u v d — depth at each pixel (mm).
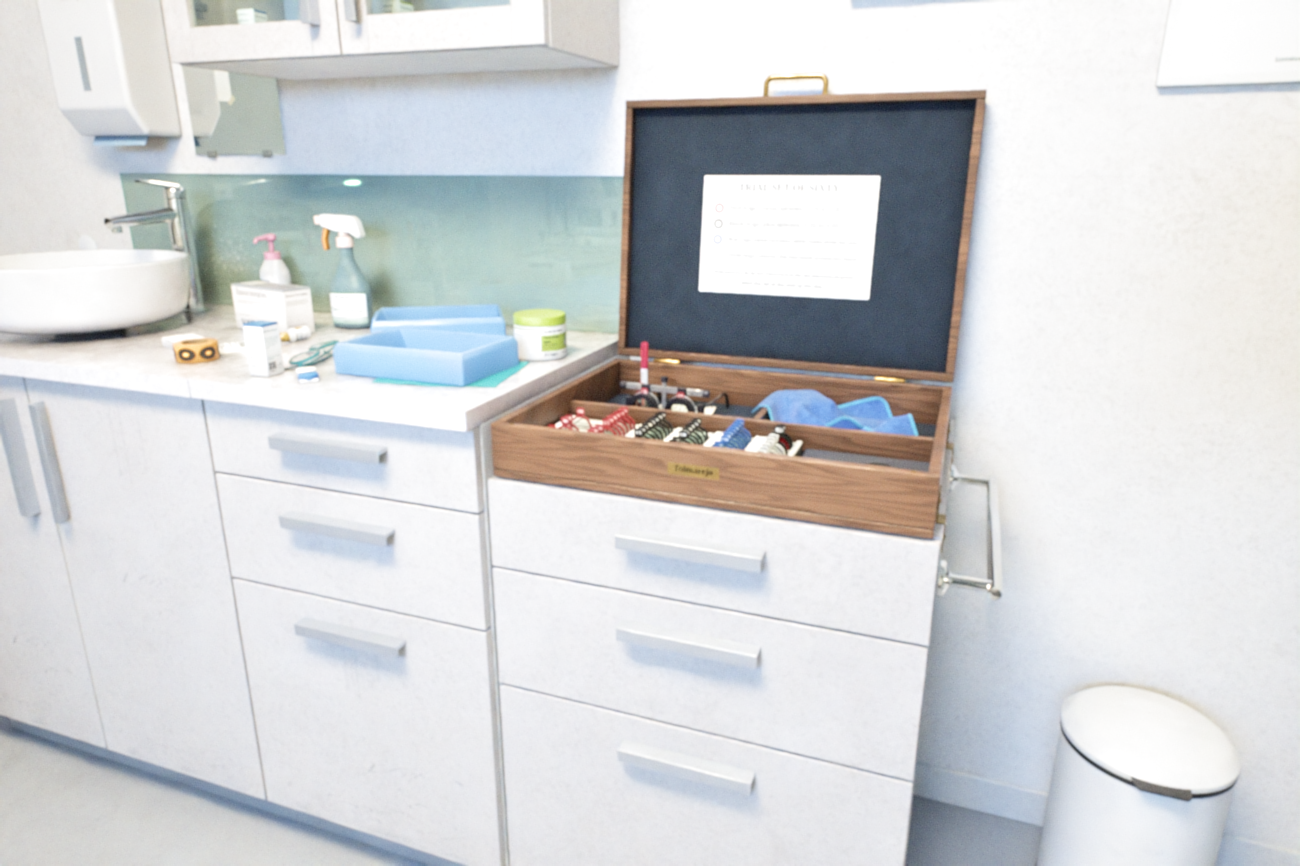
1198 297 1311
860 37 1378
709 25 1456
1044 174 1339
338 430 1251
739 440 1209
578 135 1595
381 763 1423
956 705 1645
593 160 1598
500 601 1257
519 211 1683
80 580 1578
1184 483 1391
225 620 1463
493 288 1754
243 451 1333
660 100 1472
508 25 1284
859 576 1041
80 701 1690
